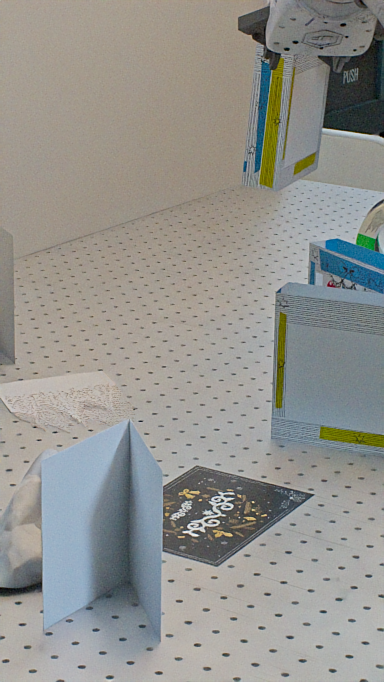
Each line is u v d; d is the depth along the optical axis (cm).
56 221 230.8
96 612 127.4
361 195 264.6
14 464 155.5
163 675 118.4
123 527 130.8
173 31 246.2
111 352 187.4
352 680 118.1
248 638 123.8
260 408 170.8
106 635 123.9
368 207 256.8
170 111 249.5
